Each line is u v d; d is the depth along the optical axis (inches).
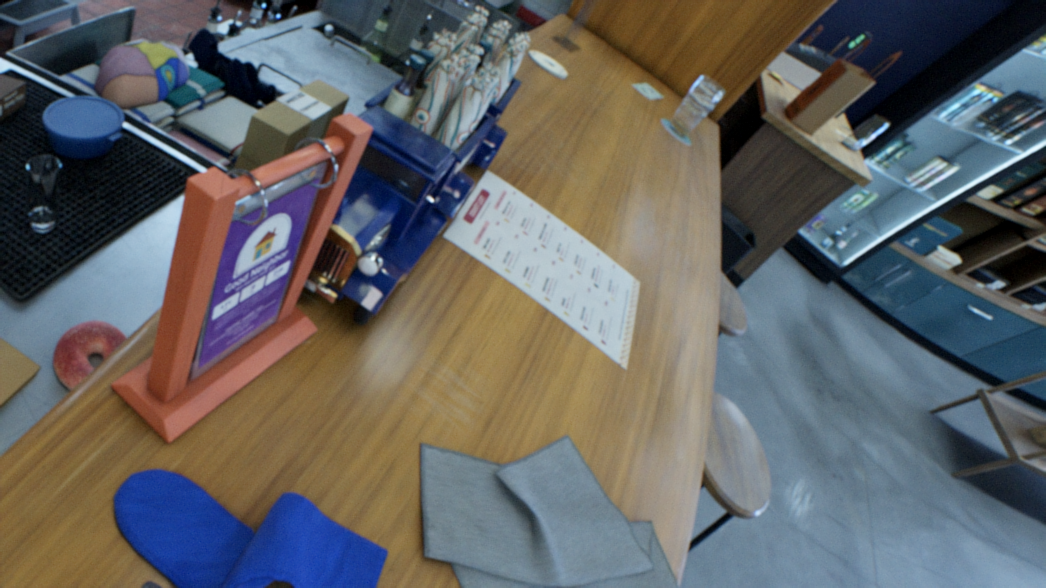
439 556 20.07
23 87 34.64
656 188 39.94
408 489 21.38
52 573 17.44
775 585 80.85
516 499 22.12
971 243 139.23
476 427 23.38
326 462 21.15
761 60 50.29
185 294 15.94
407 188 24.21
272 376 22.30
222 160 45.02
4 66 38.61
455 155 23.30
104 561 17.95
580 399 25.63
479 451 22.87
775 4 46.85
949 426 126.88
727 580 78.42
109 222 32.35
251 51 55.95
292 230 18.14
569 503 22.70
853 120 137.84
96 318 29.65
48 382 27.48
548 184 34.22
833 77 89.72
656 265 33.60
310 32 62.05
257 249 17.35
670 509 24.08
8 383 26.77
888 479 106.45
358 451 21.64
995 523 108.15
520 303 27.61
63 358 27.11
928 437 121.03
